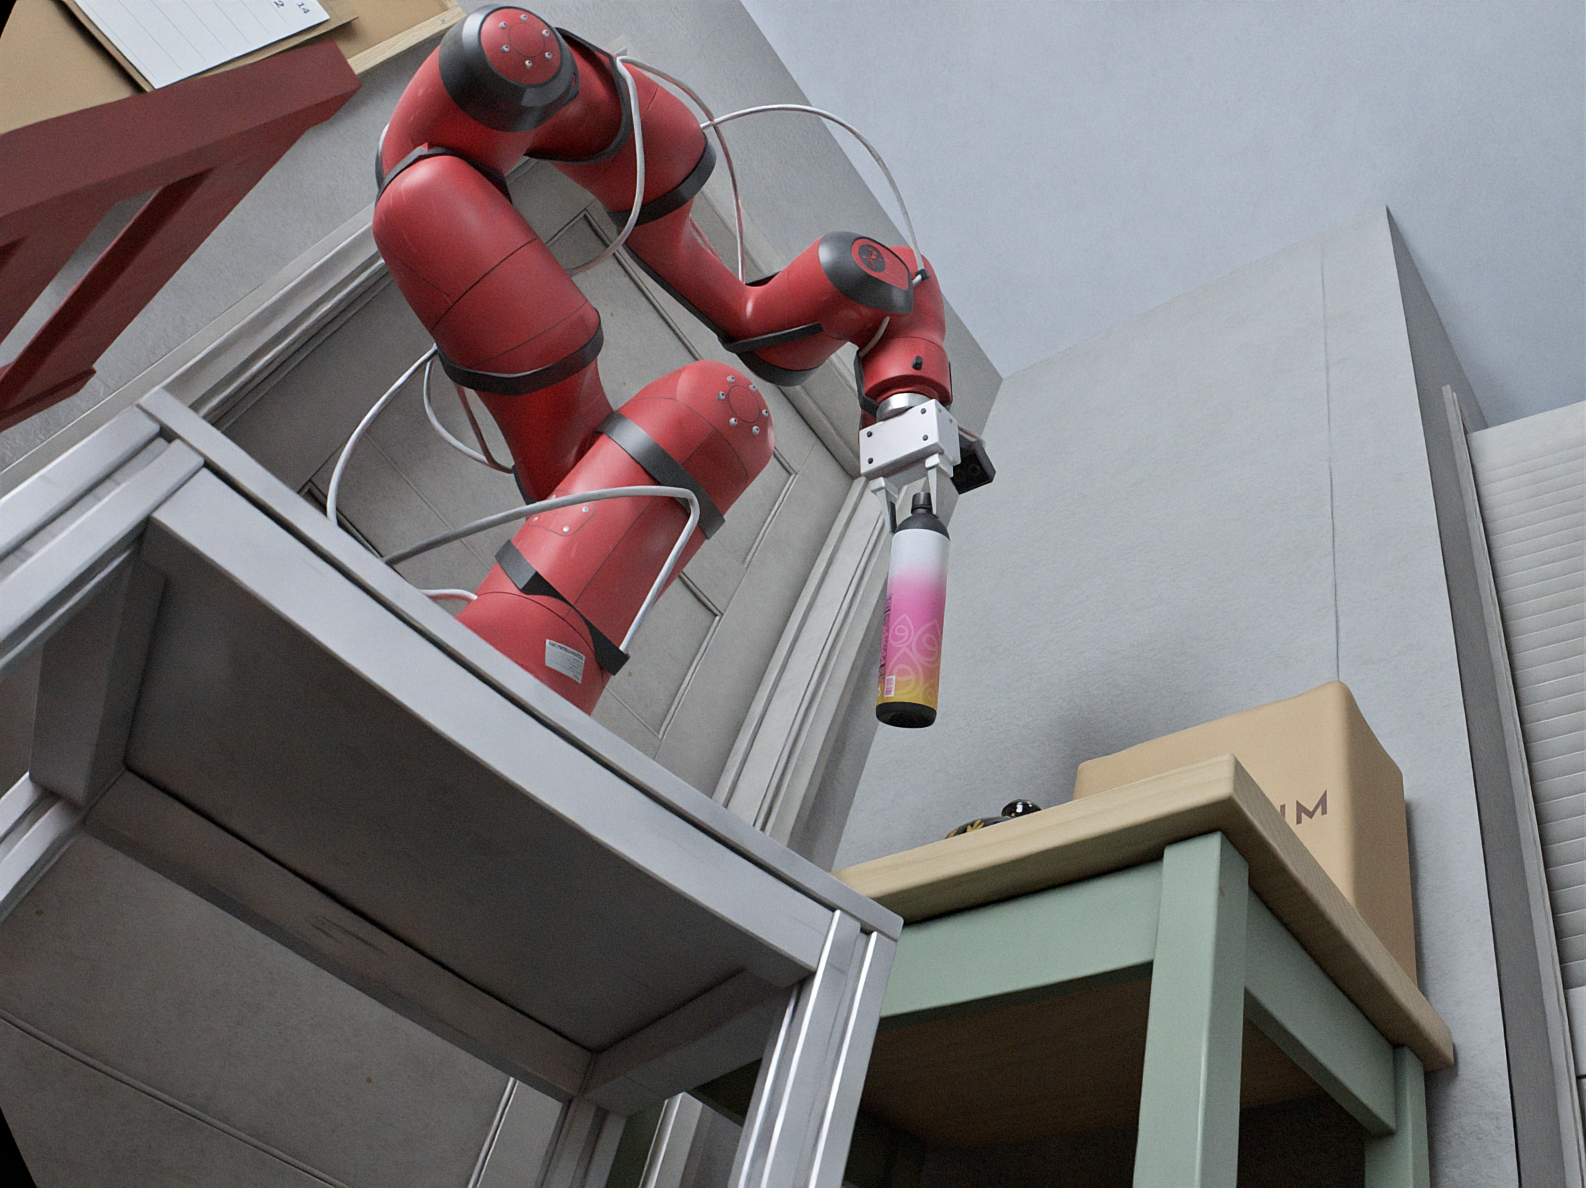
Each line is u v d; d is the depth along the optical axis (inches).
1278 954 28.76
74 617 15.66
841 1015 21.08
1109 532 70.15
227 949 31.99
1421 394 65.89
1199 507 67.29
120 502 13.67
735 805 57.15
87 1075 26.57
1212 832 27.19
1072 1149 39.87
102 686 16.92
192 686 19.04
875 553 72.09
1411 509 57.93
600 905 22.85
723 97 70.92
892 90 80.78
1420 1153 31.91
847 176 83.36
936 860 29.60
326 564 16.39
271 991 32.95
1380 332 72.24
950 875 29.01
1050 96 81.24
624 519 28.34
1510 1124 33.38
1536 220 86.49
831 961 21.28
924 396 41.93
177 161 14.05
